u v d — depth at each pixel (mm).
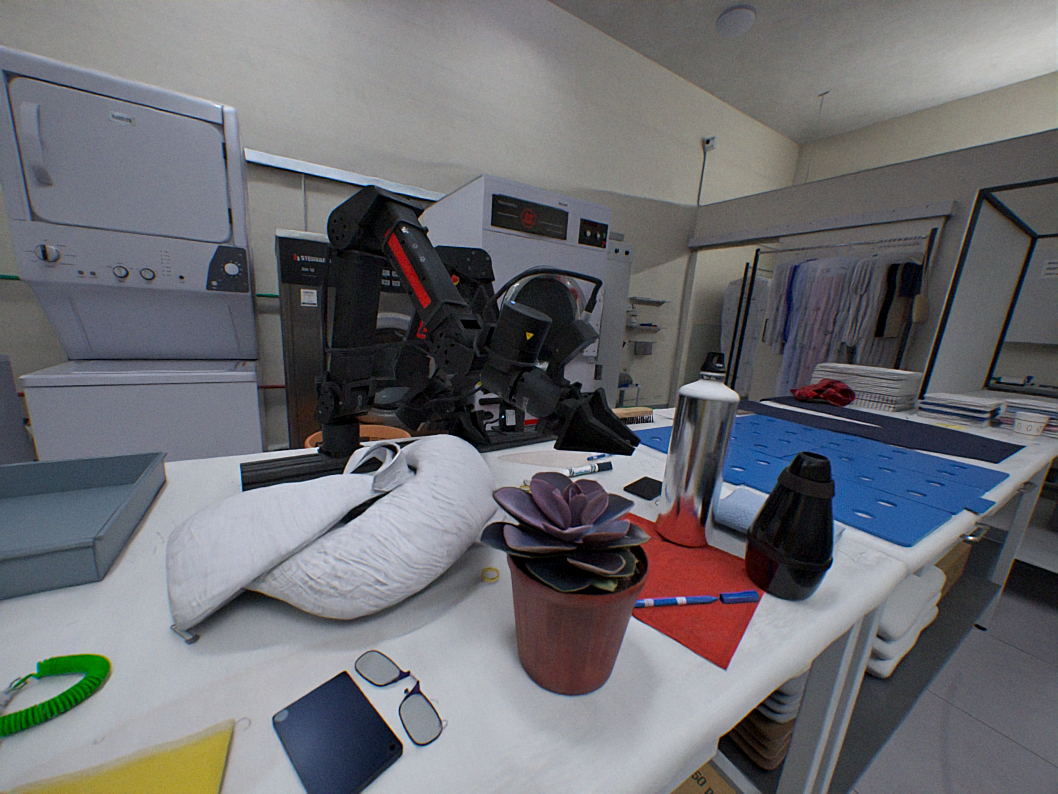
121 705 289
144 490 539
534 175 3694
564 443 453
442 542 388
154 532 500
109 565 426
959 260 1884
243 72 2517
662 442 1002
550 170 3767
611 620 294
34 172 1370
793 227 3937
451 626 381
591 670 309
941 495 774
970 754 1138
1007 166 2853
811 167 5606
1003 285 2403
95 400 1495
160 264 1603
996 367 2953
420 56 3003
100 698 293
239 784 247
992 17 3269
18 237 1399
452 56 3116
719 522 589
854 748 915
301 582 339
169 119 1527
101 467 591
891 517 663
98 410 1505
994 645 1560
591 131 3902
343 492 399
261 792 243
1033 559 1779
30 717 266
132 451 1583
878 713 1005
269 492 409
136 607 379
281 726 275
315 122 2762
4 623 351
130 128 1480
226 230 1687
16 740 263
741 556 532
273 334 2910
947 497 766
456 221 2532
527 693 320
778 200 4141
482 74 3261
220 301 1786
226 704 295
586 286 2704
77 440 1494
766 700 838
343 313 612
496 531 318
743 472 828
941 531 641
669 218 4702
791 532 432
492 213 2240
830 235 3710
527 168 3643
